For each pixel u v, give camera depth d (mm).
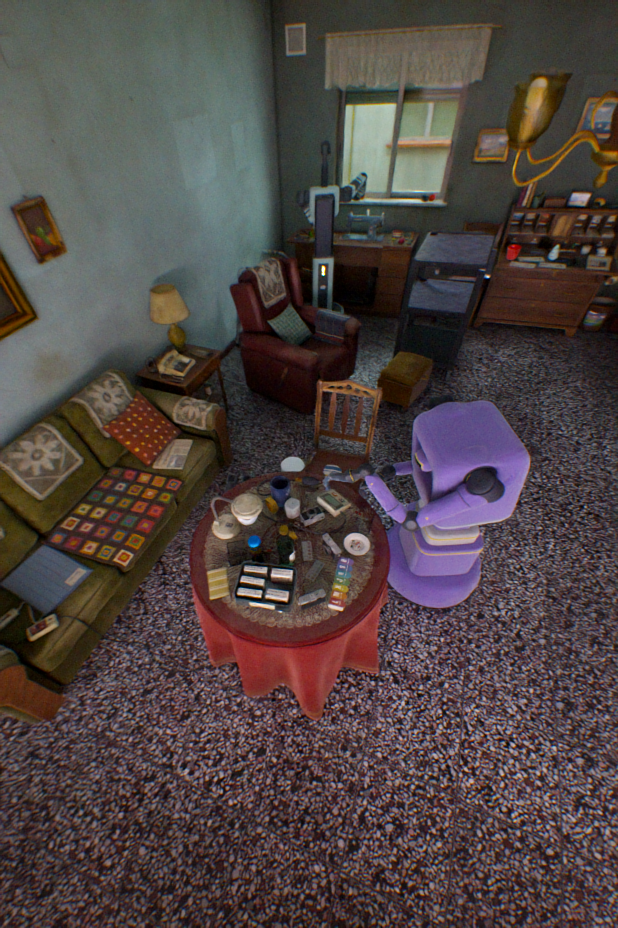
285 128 4230
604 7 2912
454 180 4004
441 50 3398
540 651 2108
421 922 1504
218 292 3945
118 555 2124
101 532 2239
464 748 1846
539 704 1949
